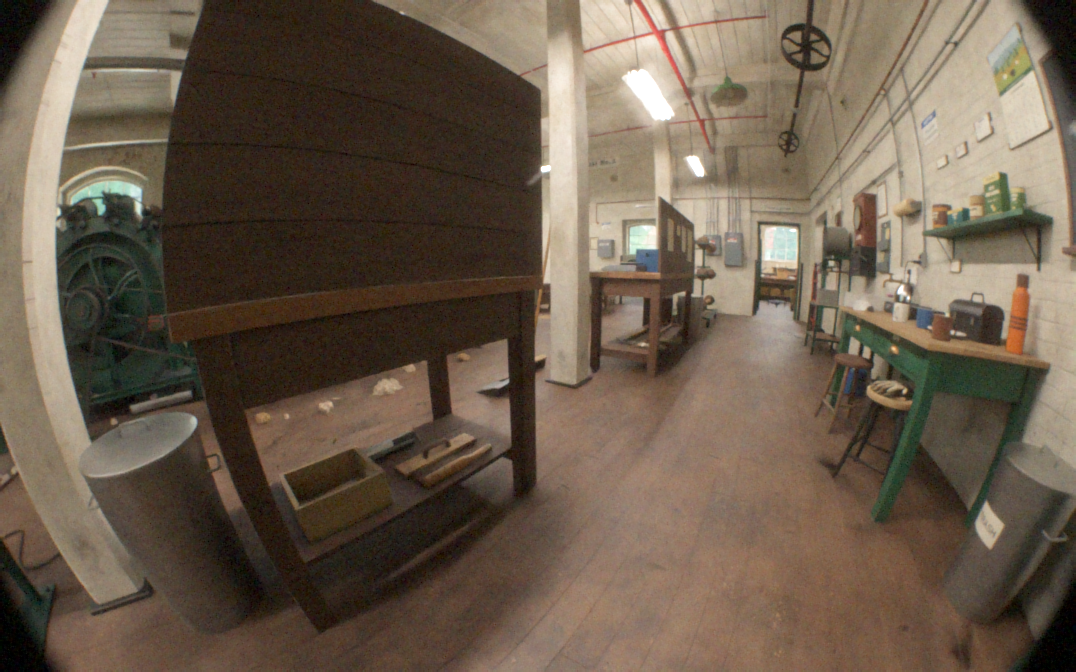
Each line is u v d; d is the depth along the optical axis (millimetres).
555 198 2333
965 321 646
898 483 701
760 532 914
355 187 599
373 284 675
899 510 746
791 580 672
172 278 332
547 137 7024
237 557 563
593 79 4352
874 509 781
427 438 1348
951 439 803
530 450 1279
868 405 979
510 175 989
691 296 3832
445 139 765
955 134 641
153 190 2753
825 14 1683
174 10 885
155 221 1402
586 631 656
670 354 3419
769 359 3085
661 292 2579
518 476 1302
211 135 333
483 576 854
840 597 537
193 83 269
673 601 718
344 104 528
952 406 850
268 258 478
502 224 991
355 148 578
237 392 455
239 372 464
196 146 317
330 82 487
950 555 417
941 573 386
